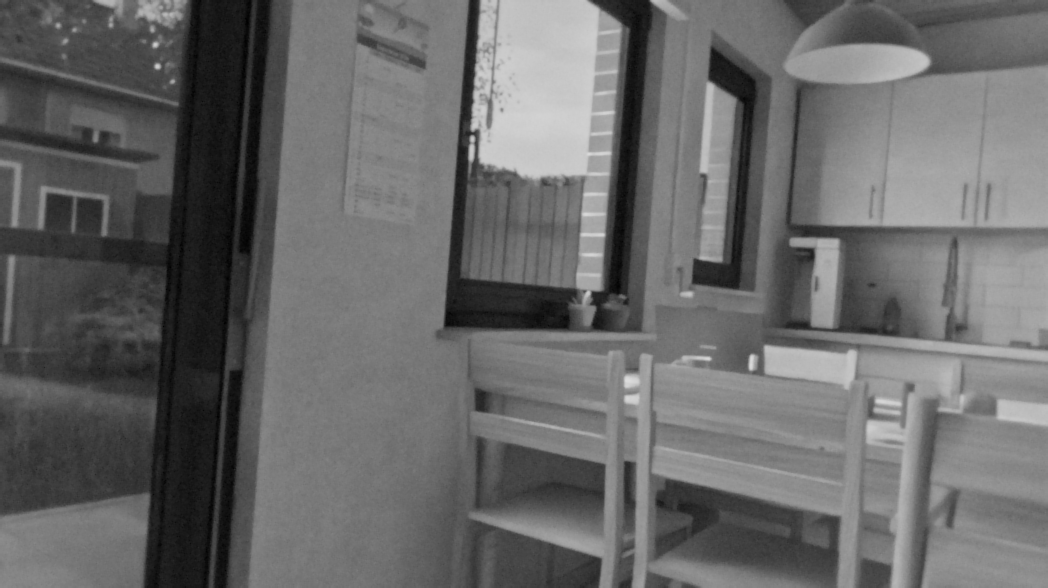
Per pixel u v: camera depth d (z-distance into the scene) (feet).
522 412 6.671
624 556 5.543
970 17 12.820
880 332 13.541
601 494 6.968
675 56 9.745
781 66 12.832
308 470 5.581
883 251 13.562
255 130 5.306
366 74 5.738
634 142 9.393
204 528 5.160
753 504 7.501
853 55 6.882
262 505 5.288
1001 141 11.668
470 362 6.014
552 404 6.493
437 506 6.726
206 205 5.013
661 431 5.900
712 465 4.923
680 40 9.825
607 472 5.353
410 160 6.159
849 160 12.940
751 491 4.780
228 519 5.346
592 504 6.606
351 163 5.682
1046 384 7.765
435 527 6.724
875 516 11.940
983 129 11.813
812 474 5.237
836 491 4.466
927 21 13.131
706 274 11.450
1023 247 12.350
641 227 9.605
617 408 5.267
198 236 4.983
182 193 4.901
